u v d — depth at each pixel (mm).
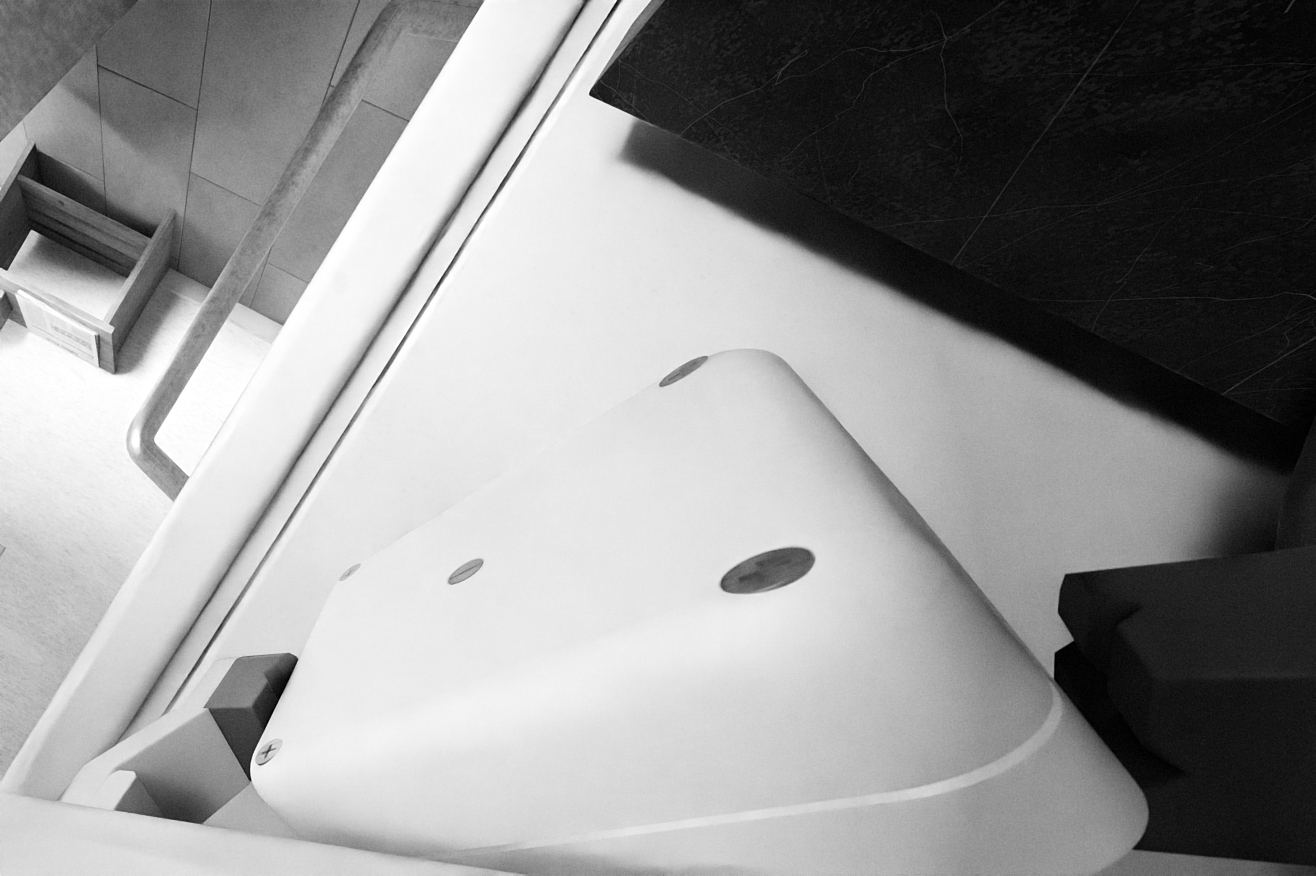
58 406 2182
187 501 344
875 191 244
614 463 70
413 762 65
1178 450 267
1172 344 232
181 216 1820
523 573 68
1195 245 206
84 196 1989
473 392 317
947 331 281
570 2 303
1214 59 172
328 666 91
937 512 284
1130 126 192
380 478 326
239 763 104
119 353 2140
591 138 303
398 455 324
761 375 62
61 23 913
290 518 349
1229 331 220
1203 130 184
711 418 61
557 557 65
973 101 207
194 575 343
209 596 348
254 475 336
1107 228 215
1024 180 217
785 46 222
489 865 67
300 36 1148
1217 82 175
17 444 2210
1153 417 268
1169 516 268
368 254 323
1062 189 213
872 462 59
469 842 67
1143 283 222
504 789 60
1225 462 264
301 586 334
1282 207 188
